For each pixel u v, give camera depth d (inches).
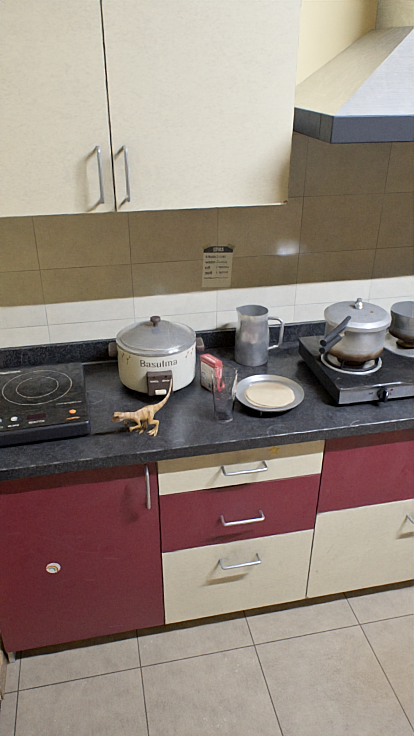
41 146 55.54
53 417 63.24
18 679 74.27
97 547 68.70
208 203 61.61
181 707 71.16
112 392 72.64
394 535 79.20
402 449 71.70
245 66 56.00
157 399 71.20
